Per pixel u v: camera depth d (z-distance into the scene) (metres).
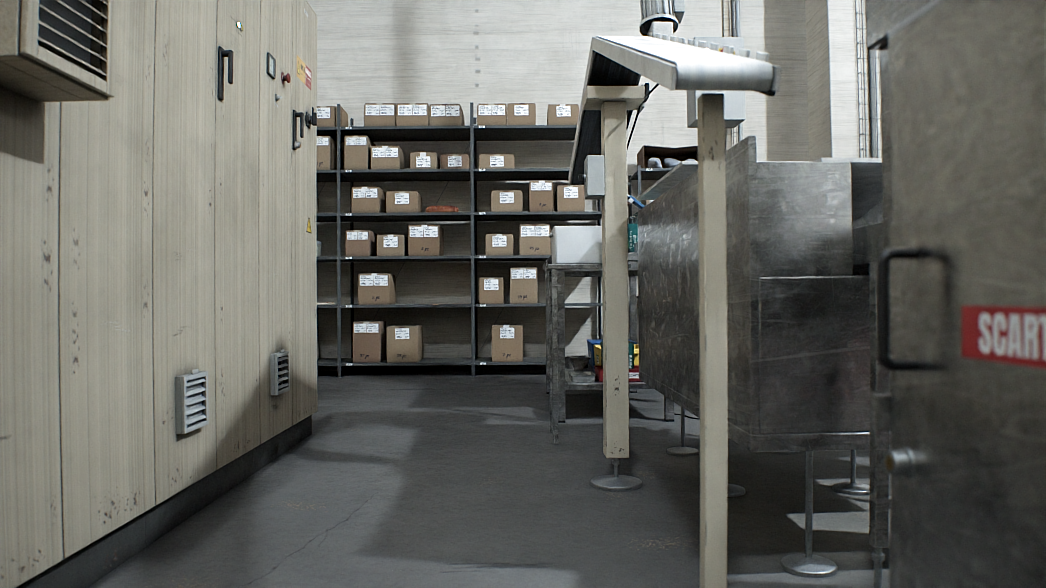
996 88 0.640
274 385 2.776
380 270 6.487
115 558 1.703
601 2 6.520
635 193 6.512
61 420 1.460
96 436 1.587
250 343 2.567
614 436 2.467
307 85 3.298
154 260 1.867
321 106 5.961
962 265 0.679
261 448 2.750
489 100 6.506
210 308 2.223
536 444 3.198
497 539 1.938
